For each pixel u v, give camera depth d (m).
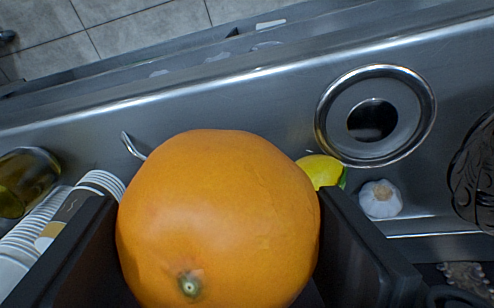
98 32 1.282
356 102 0.310
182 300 0.062
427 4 0.655
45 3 1.244
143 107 0.353
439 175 0.346
